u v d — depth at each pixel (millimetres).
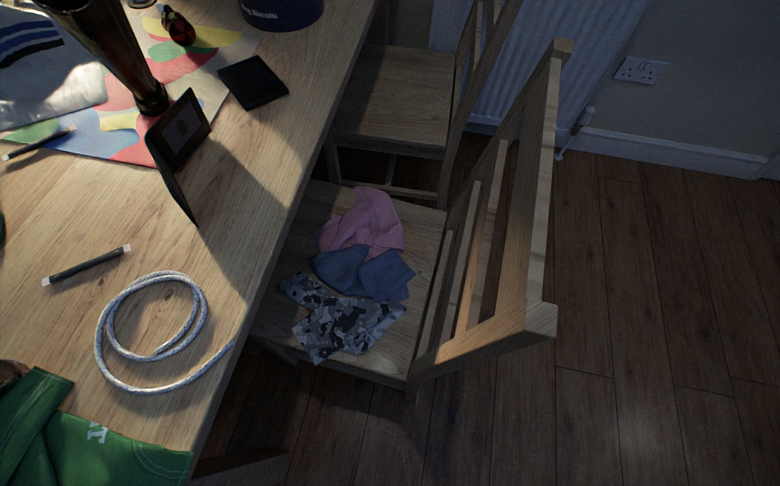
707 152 1486
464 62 1188
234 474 630
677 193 1513
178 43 689
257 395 1102
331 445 1045
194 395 413
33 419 376
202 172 564
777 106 1276
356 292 780
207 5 776
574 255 1361
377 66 1157
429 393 1118
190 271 485
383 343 743
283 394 1105
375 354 732
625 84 1320
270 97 634
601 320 1244
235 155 582
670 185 1532
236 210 533
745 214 1472
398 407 1097
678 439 1076
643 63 1231
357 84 1114
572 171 1554
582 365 1170
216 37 720
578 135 1542
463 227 673
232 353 440
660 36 1158
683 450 1063
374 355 731
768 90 1234
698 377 1163
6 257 488
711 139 1444
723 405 1125
